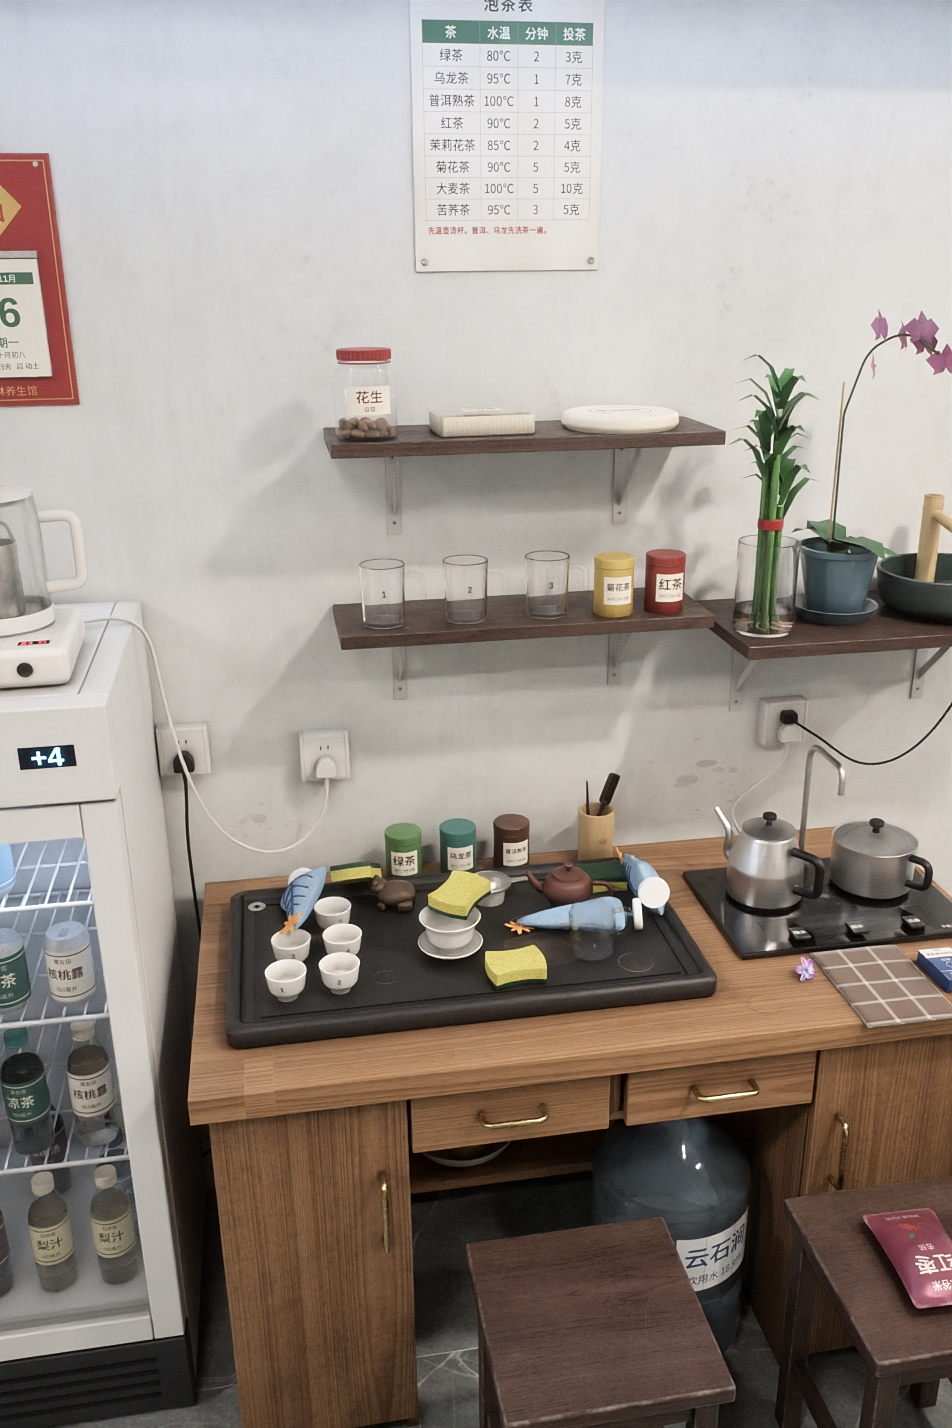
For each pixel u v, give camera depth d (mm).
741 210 1964
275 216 1849
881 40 1910
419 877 2128
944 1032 1801
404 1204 1764
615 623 1965
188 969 2277
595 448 1857
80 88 1745
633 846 2306
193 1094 1629
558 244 1930
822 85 1918
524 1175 2194
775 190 1962
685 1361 1553
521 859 2191
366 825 2236
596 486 2085
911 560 2190
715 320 2020
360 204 1863
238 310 1887
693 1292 1657
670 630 2203
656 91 1879
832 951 1940
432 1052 1711
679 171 1927
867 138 1959
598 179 1906
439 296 1931
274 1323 1801
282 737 2147
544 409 2023
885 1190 1834
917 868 2211
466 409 1889
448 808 2253
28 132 1753
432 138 1844
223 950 1971
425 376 1971
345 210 1863
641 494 2104
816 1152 1867
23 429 1894
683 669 2235
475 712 2194
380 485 2020
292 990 1771
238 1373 1823
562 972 1856
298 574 2049
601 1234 1757
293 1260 1765
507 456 2040
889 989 1838
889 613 2096
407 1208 1768
